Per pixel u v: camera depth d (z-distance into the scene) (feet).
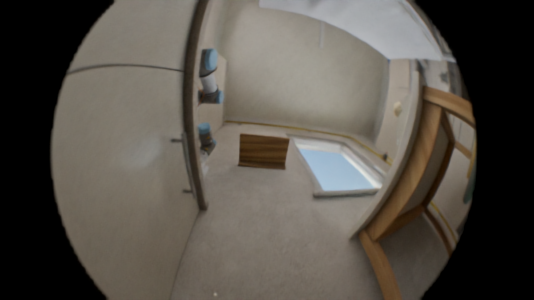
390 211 0.826
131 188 0.454
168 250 0.700
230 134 4.513
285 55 5.220
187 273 0.748
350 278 0.748
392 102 4.351
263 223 1.517
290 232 1.415
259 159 2.809
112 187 0.312
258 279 0.855
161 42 0.443
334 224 1.515
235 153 3.217
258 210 1.710
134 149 0.486
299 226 1.503
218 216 1.515
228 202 1.770
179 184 1.034
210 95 1.829
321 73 5.576
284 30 4.573
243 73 5.605
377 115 6.402
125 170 0.417
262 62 5.384
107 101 0.240
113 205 0.297
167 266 0.606
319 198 2.023
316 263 1.012
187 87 0.915
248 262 1.020
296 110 6.465
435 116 0.349
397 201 0.769
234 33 4.597
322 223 1.543
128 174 0.439
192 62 0.822
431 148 0.430
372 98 5.970
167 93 0.712
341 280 0.758
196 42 0.741
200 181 1.337
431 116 0.398
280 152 2.748
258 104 6.311
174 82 0.757
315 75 5.641
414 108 0.539
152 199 0.641
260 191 2.079
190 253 0.966
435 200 1.342
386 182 0.884
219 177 2.271
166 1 0.226
